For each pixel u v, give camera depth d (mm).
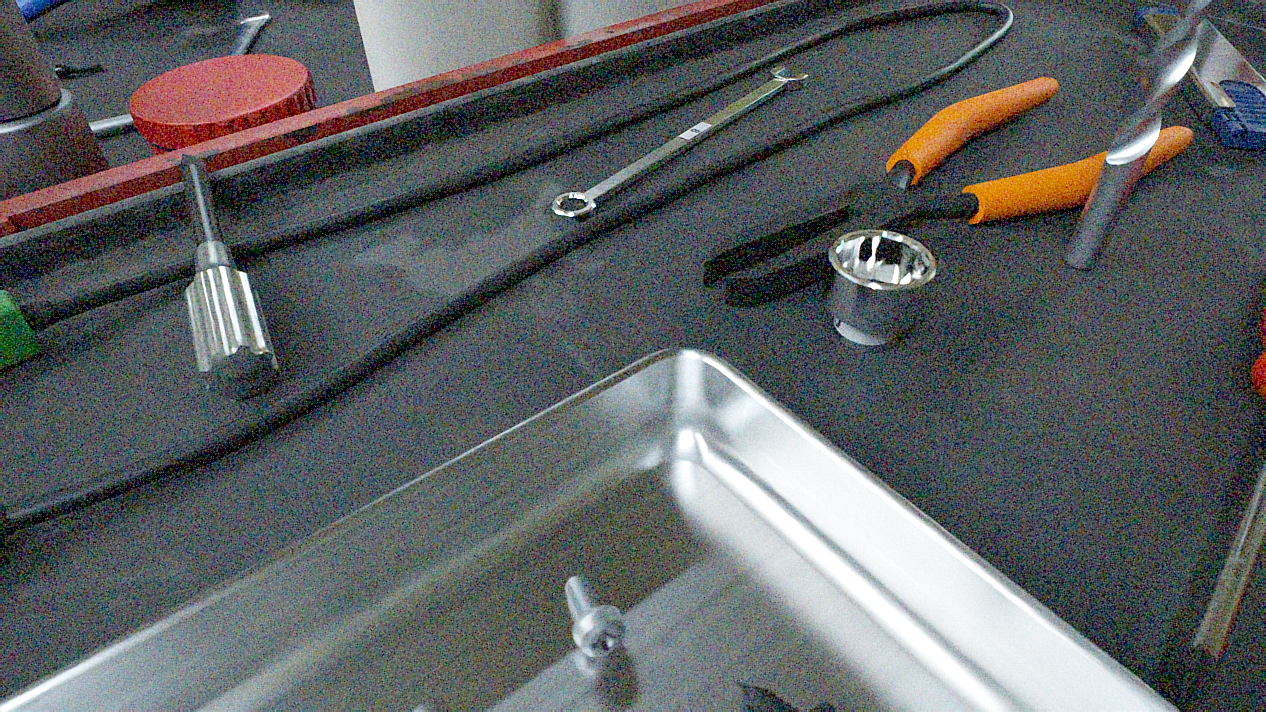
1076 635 118
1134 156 213
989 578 127
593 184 285
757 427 163
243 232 266
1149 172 274
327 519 174
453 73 334
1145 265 240
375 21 348
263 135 293
